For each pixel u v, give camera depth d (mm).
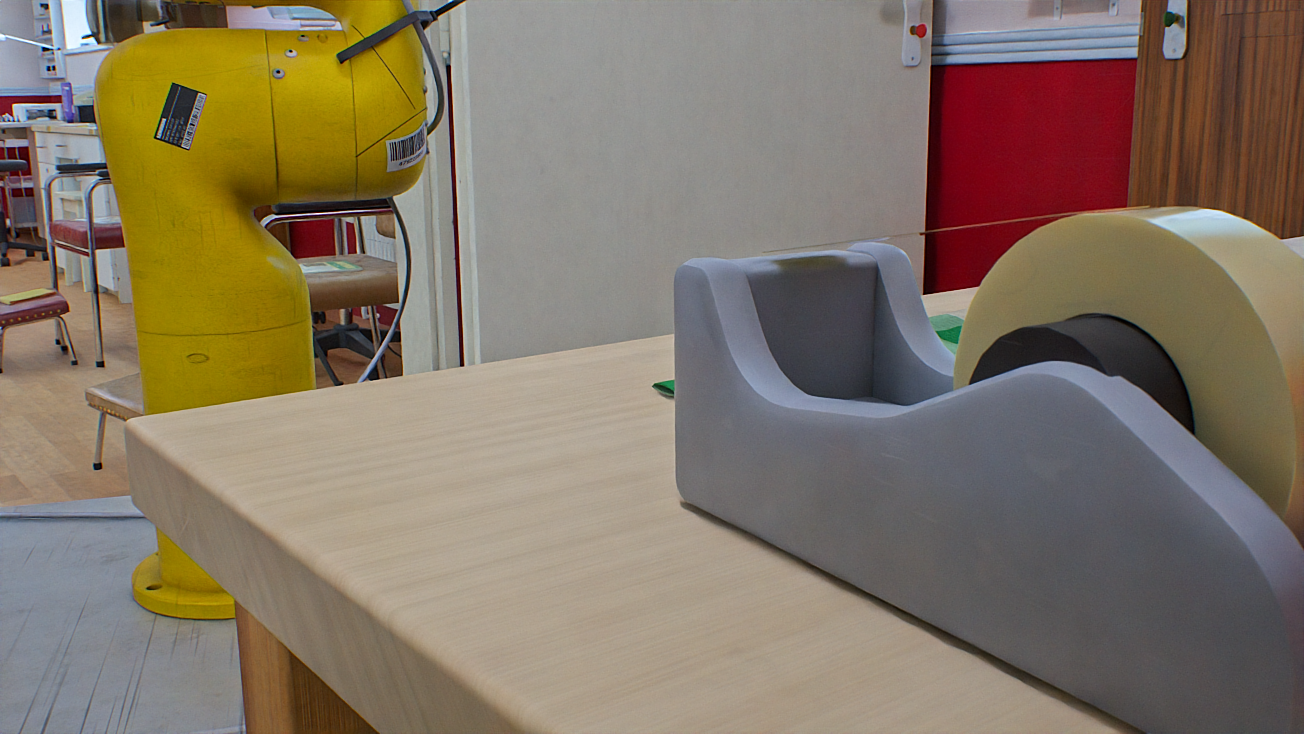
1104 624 180
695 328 267
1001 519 196
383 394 391
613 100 1993
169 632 664
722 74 2080
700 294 263
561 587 236
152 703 586
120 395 2895
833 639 212
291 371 692
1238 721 163
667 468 310
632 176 2034
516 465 314
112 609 695
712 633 215
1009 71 2278
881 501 220
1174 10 1972
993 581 199
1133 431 173
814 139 2192
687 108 2060
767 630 216
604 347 460
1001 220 2336
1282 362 173
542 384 402
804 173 2195
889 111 2260
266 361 677
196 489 312
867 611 223
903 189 2307
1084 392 180
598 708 189
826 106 2192
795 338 275
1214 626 164
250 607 289
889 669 201
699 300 264
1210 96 1951
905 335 280
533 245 1971
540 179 1957
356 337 4004
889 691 193
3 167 6761
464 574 243
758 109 2126
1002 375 196
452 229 1964
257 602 284
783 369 275
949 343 429
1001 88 2297
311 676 346
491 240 1936
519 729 188
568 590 234
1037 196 2265
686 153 2074
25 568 758
